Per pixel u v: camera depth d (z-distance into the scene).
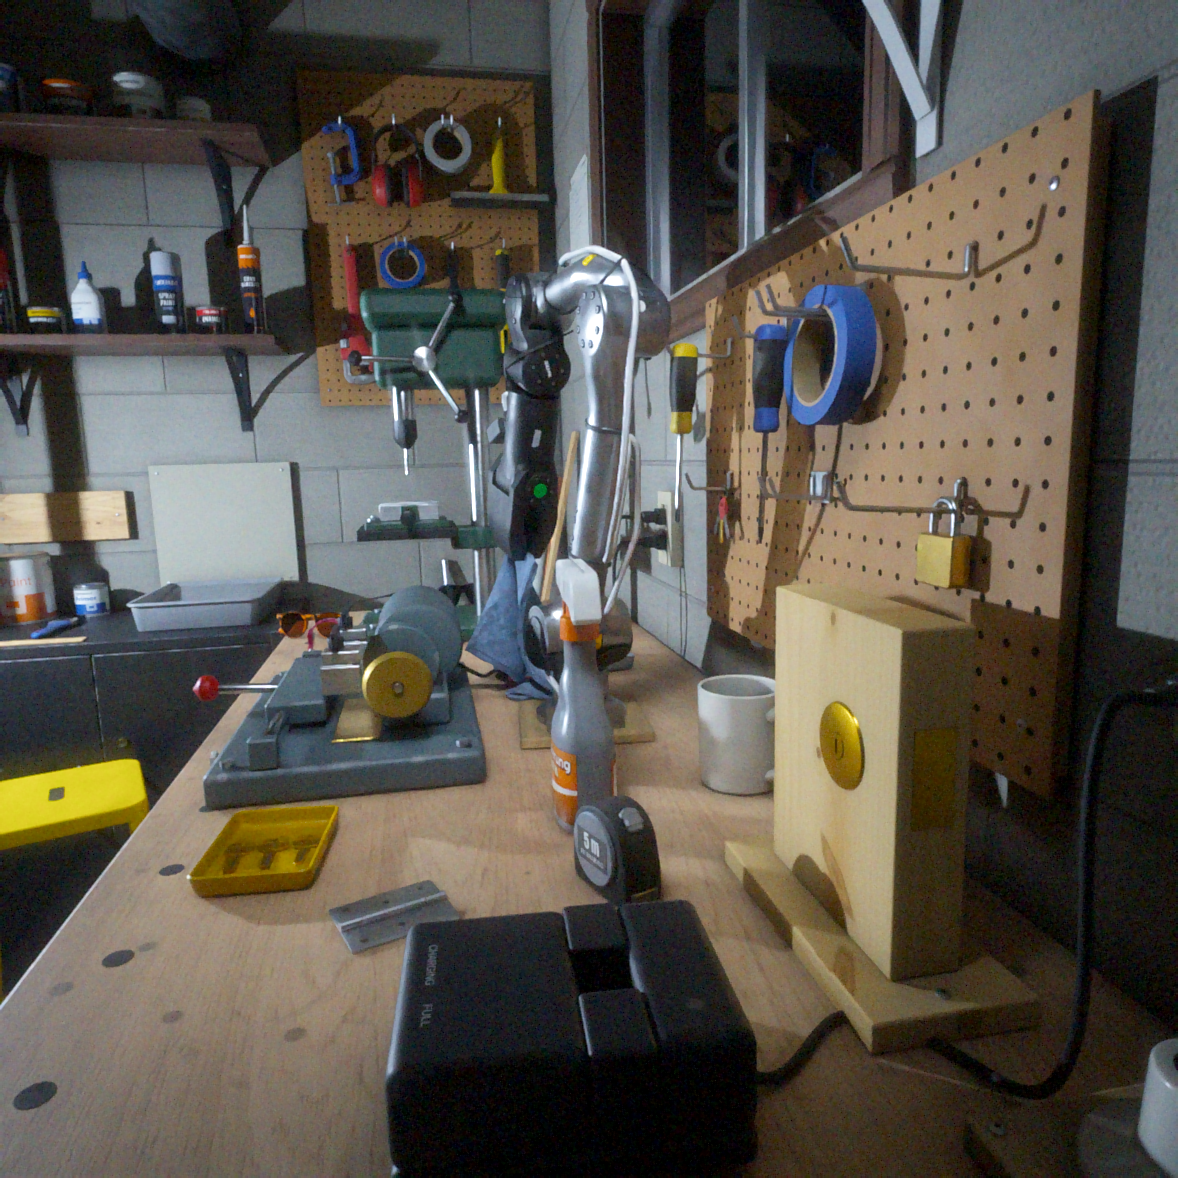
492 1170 0.349
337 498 2.199
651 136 1.601
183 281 2.052
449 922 0.447
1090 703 0.497
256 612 1.853
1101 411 0.477
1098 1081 0.413
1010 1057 0.431
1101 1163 0.334
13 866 1.752
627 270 0.774
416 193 2.034
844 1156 0.373
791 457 0.825
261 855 0.667
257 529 2.157
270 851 0.669
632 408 1.519
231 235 2.050
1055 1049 0.436
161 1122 0.403
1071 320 0.464
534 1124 0.347
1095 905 0.502
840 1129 0.388
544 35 2.126
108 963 0.533
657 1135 0.356
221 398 2.108
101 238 2.004
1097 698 0.492
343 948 0.543
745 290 0.914
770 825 0.705
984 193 0.528
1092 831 0.360
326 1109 0.408
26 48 1.917
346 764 0.783
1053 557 0.488
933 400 0.592
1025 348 0.500
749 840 0.640
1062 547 0.480
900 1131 0.386
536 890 0.610
